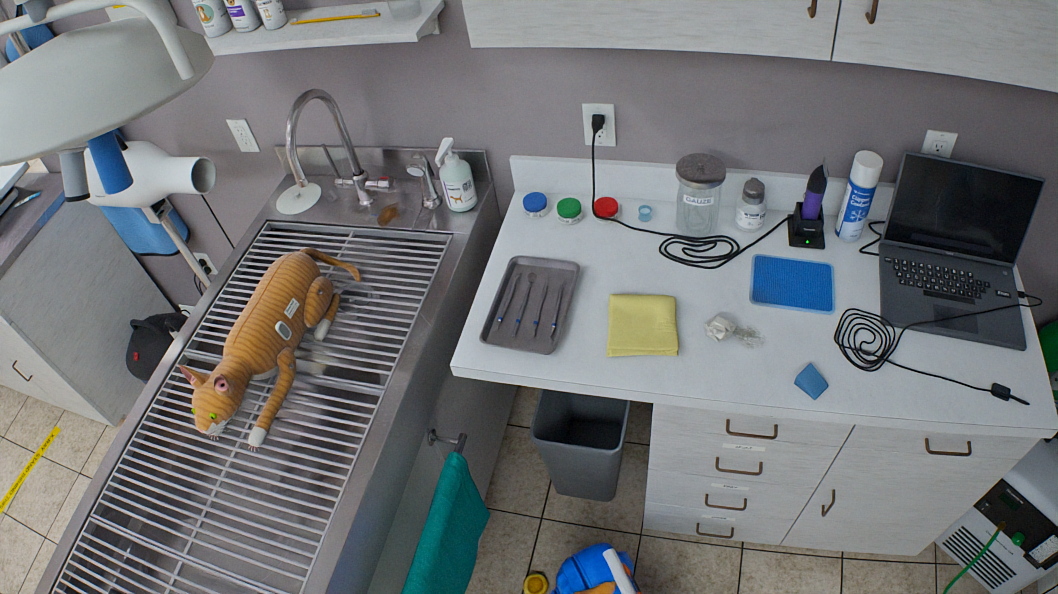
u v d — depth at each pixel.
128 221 2.016
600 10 0.884
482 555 1.876
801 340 1.187
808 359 1.156
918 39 0.769
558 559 1.836
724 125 1.322
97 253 2.159
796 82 1.196
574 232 1.474
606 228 1.468
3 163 0.441
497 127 1.487
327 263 1.455
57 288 1.988
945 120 1.145
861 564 1.655
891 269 1.246
